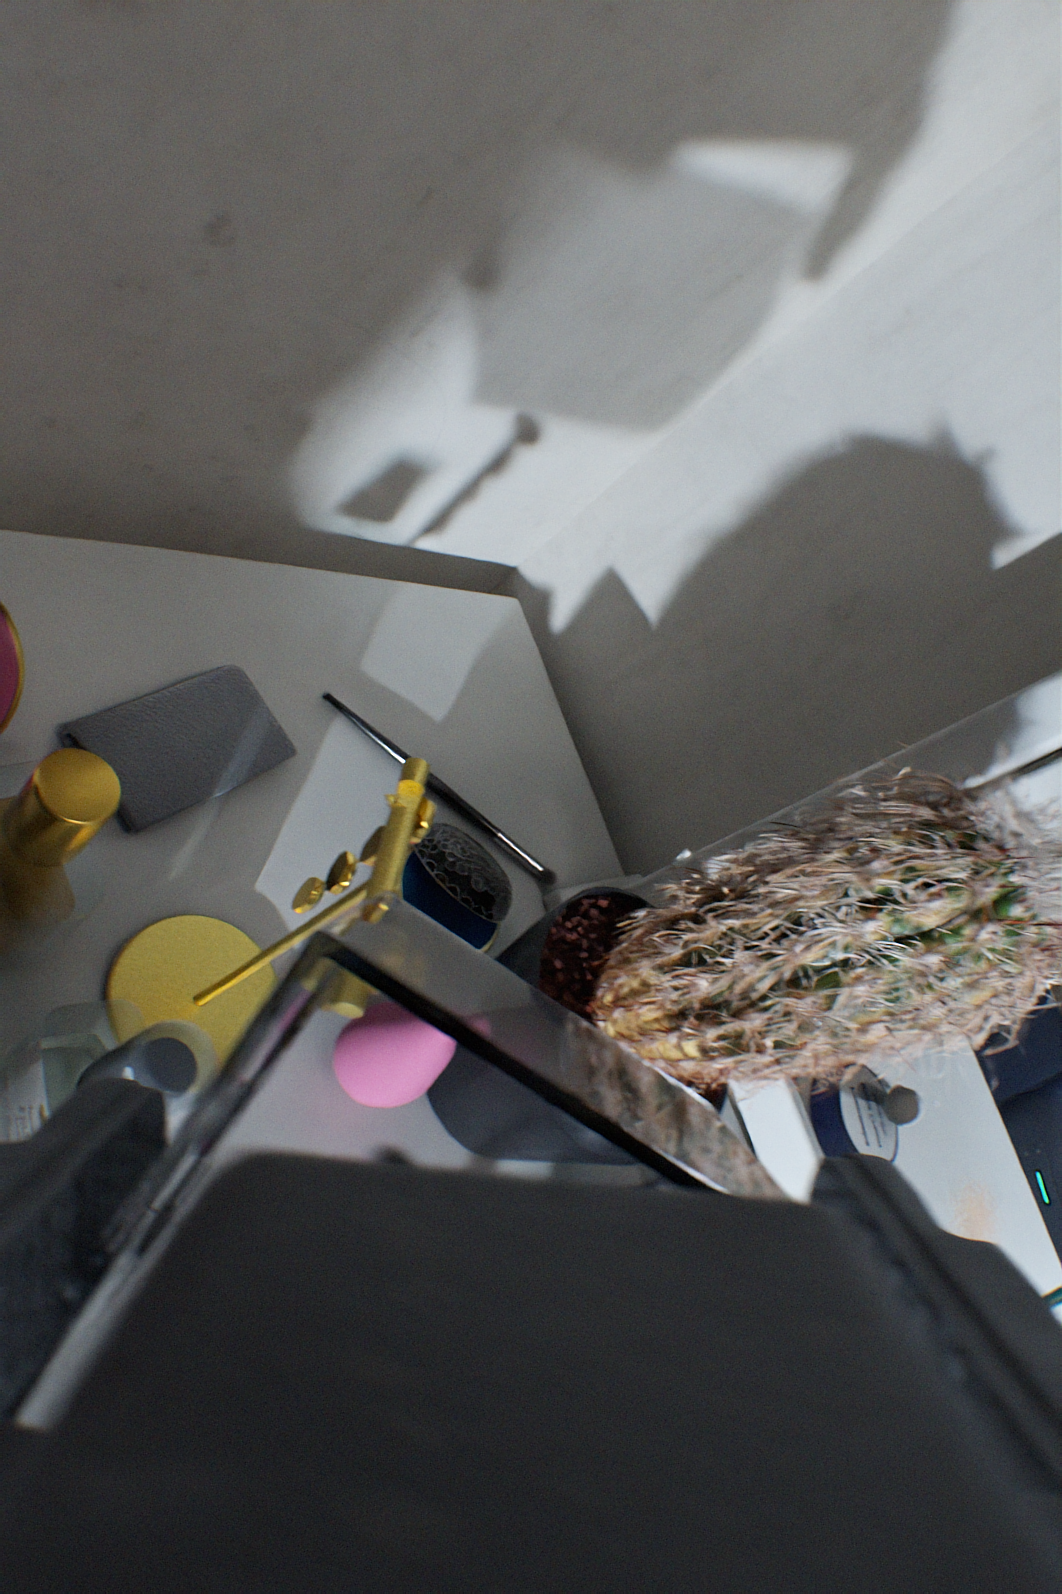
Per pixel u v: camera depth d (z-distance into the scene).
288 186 0.299
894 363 0.435
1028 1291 0.098
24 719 0.334
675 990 0.301
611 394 0.471
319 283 0.343
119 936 0.325
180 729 0.364
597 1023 0.339
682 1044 0.309
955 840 0.249
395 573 0.561
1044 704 0.337
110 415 0.366
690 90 0.315
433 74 0.278
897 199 0.401
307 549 0.506
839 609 0.462
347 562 0.532
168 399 0.370
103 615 0.375
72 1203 0.102
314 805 0.407
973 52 0.331
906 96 0.345
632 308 0.416
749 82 0.319
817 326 0.460
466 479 0.497
